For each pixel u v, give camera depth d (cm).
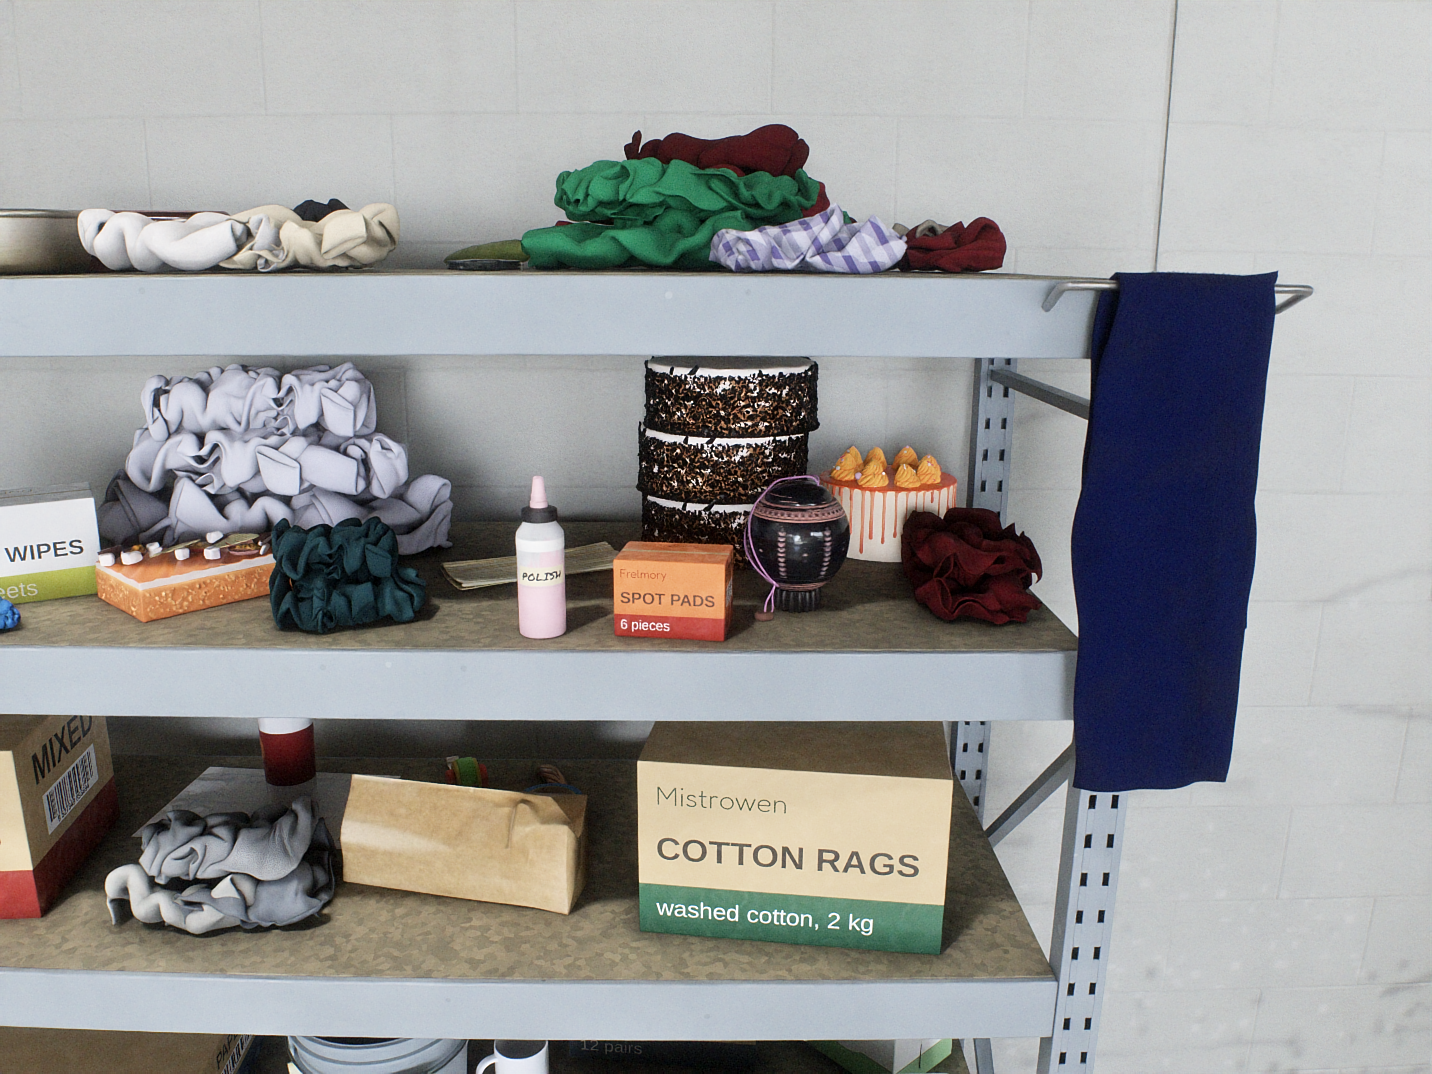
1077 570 112.3
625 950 135.6
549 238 125.7
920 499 153.3
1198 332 104.5
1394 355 183.8
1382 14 170.5
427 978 130.0
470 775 170.8
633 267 179.4
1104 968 129.2
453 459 186.8
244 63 171.1
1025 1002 130.4
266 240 113.3
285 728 164.6
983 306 110.6
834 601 137.1
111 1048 155.2
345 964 131.9
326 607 123.5
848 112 173.9
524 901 143.9
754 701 120.7
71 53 170.3
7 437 185.2
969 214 177.8
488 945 136.3
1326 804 204.2
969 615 129.1
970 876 152.5
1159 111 174.1
